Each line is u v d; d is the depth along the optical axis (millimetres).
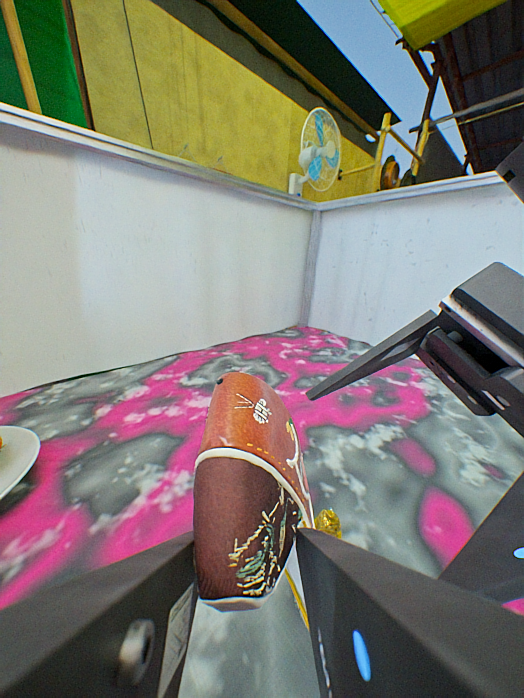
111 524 296
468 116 3492
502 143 4069
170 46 1027
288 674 194
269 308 1043
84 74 893
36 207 492
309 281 1122
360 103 2354
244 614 226
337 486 359
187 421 487
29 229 496
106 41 899
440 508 333
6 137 437
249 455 84
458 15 1739
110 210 566
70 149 492
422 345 146
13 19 445
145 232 635
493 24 2406
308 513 114
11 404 516
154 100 1051
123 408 519
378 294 930
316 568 60
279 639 212
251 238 877
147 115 1052
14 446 369
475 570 82
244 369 726
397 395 617
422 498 346
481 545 92
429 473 388
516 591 71
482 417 540
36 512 306
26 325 544
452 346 119
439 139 3148
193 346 850
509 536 88
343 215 964
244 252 874
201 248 749
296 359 815
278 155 1563
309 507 120
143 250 645
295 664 199
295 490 103
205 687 186
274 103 1428
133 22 929
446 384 151
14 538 277
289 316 1181
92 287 596
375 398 599
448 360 131
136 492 337
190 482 356
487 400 121
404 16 1748
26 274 516
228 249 820
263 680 190
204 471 78
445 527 309
